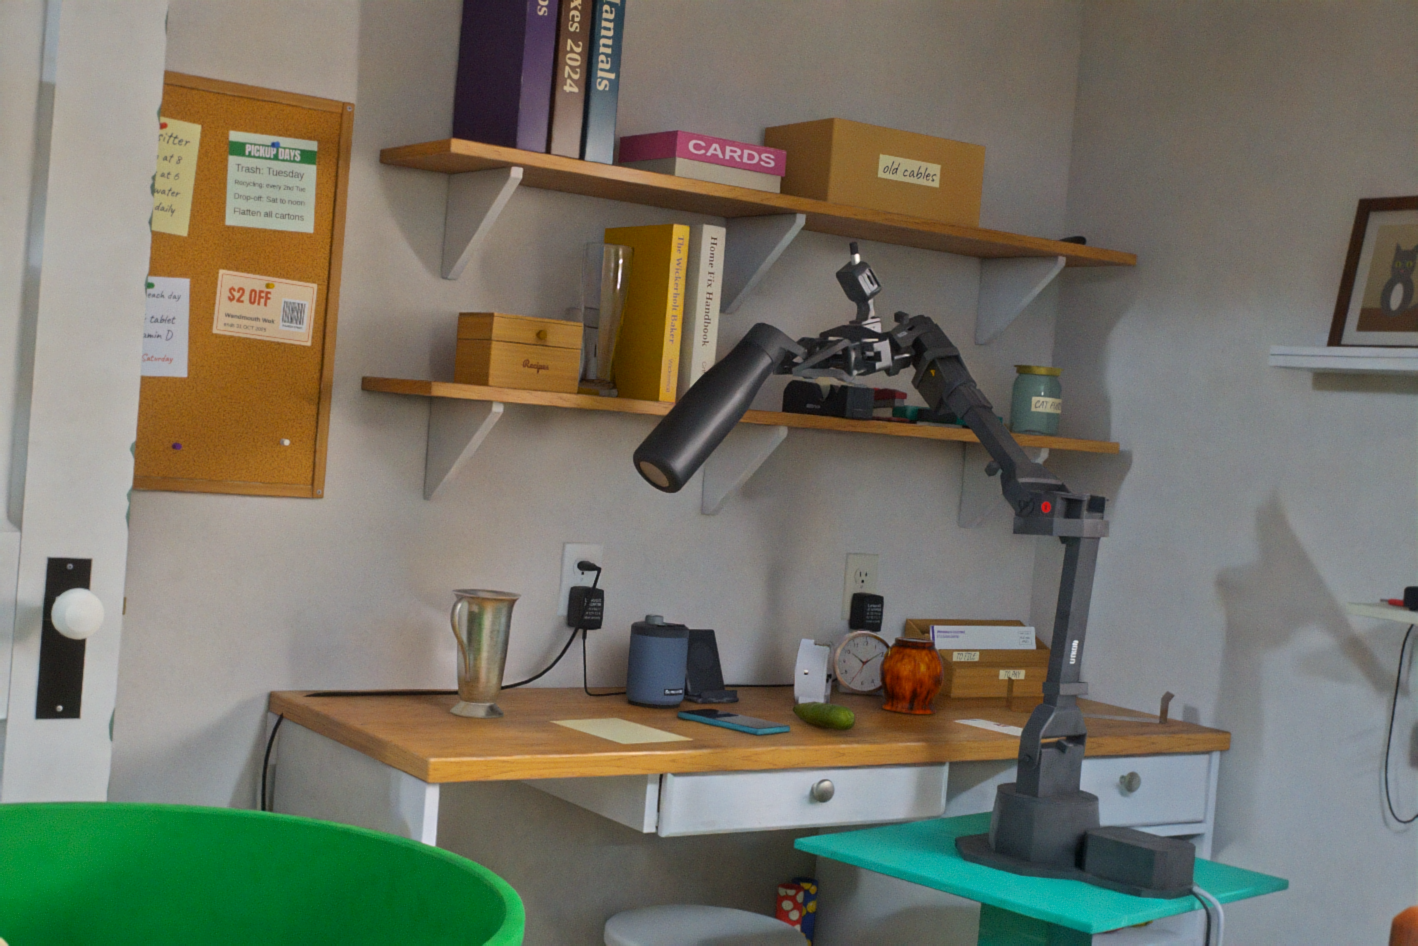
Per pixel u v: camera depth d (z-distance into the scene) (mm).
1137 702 3276
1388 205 2898
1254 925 3051
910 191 3005
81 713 2092
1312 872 2966
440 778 2286
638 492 3008
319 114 2656
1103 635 3349
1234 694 3108
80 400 2069
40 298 2040
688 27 3001
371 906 1740
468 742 2405
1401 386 2883
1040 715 2334
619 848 3034
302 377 2668
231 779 2665
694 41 3009
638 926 2773
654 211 2989
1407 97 2902
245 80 2608
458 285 2809
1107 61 3416
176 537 2598
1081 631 2350
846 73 3181
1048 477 2405
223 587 2640
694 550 3075
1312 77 3048
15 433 2048
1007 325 3333
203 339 2586
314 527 2709
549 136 2641
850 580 3252
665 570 3047
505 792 2911
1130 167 3357
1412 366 2736
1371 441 2921
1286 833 3010
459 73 2764
